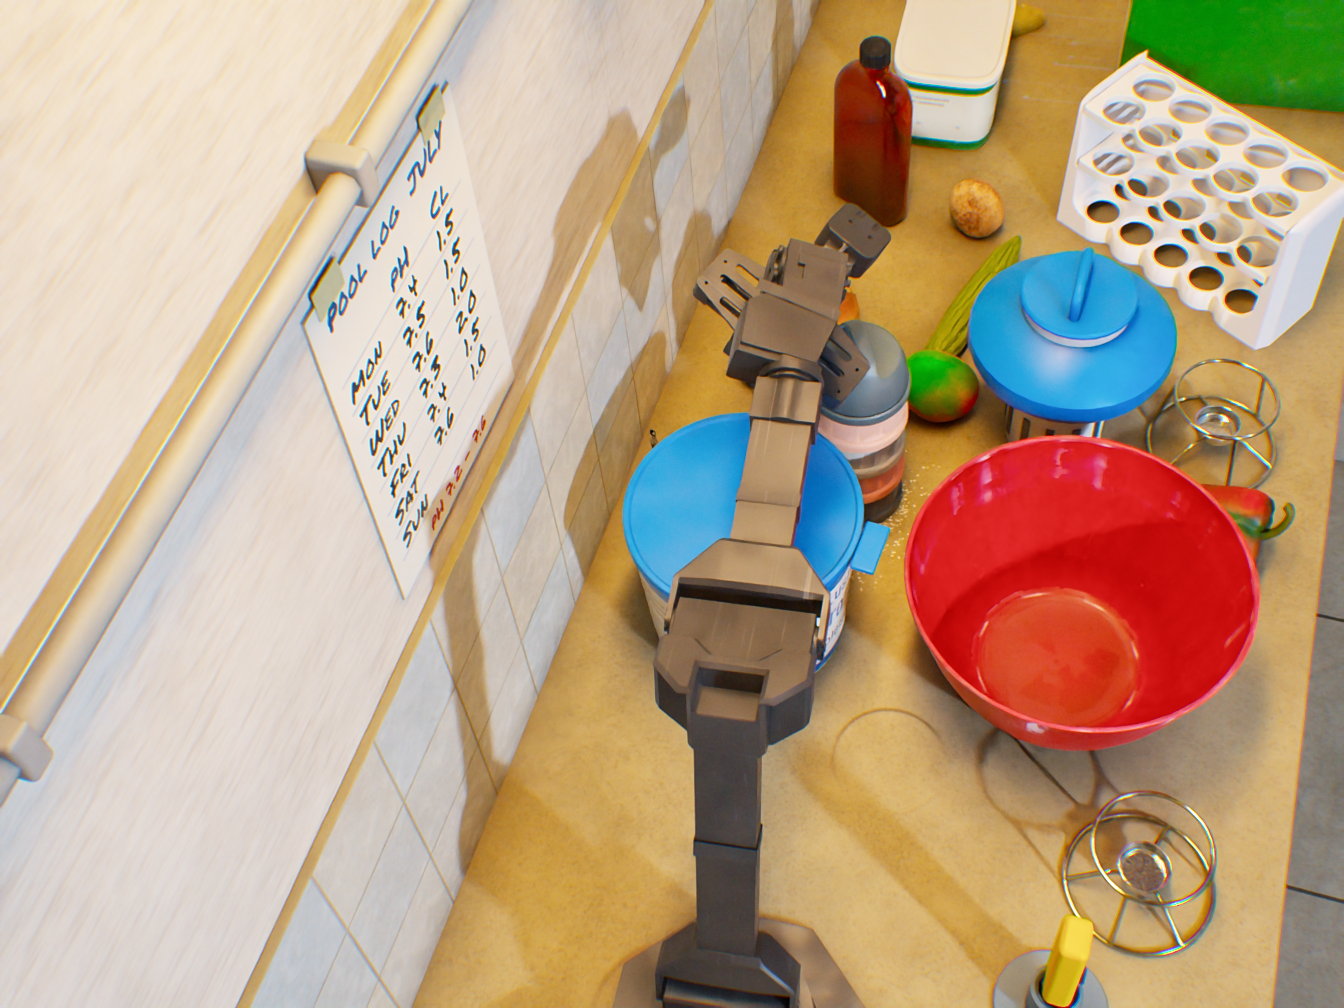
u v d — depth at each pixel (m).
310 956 1.078
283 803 1.007
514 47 1.102
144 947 0.878
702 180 1.618
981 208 1.695
